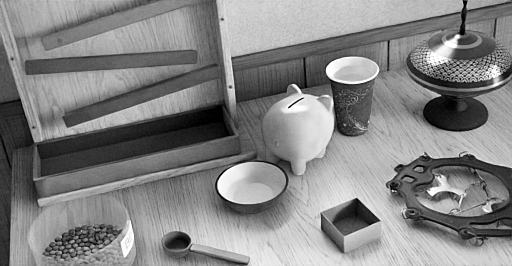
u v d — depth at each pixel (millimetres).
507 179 1005
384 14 1252
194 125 1176
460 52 1075
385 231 962
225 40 1080
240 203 1024
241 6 1174
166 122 1159
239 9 1176
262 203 982
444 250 924
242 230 988
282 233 976
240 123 1182
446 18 1282
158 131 1164
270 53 1227
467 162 1044
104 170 1063
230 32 1194
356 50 1272
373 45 1276
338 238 935
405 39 1287
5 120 1170
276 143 1057
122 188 1088
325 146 1079
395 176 1030
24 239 1010
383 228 968
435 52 1091
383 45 1281
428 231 956
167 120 1158
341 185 1051
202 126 1175
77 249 969
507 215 945
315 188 1050
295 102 1067
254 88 1259
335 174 1073
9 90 1148
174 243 965
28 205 1073
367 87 1093
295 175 1079
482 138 1117
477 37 1098
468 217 946
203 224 1005
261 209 992
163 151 1075
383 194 1026
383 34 1265
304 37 1235
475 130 1136
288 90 1106
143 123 1149
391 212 993
